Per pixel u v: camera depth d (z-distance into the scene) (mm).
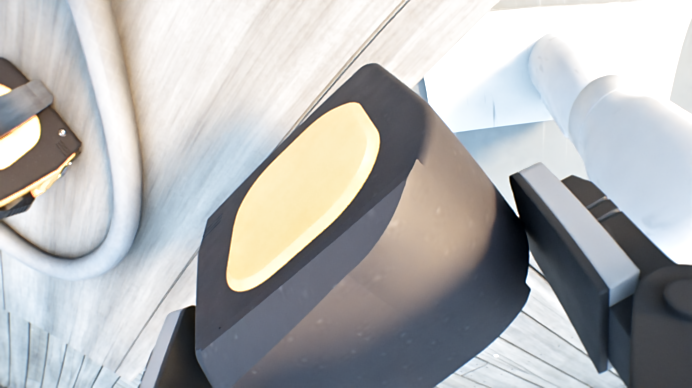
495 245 64
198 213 204
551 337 1263
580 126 295
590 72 304
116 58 141
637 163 211
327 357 58
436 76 462
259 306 59
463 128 497
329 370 59
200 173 188
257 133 170
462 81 461
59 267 246
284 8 137
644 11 362
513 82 451
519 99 462
